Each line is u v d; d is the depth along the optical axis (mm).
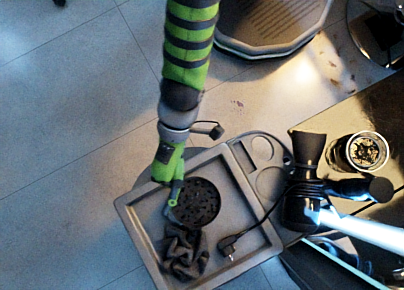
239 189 1087
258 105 1987
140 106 2001
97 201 1961
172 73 660
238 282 1911
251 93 1994
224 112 1988
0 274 1939
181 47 616
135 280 1922
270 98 1989
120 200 1074
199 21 583
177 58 634
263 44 1747
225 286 1910
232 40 1753
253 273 1913
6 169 1986
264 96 1991
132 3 2051
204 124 1985
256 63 2008
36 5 2062
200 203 1038
